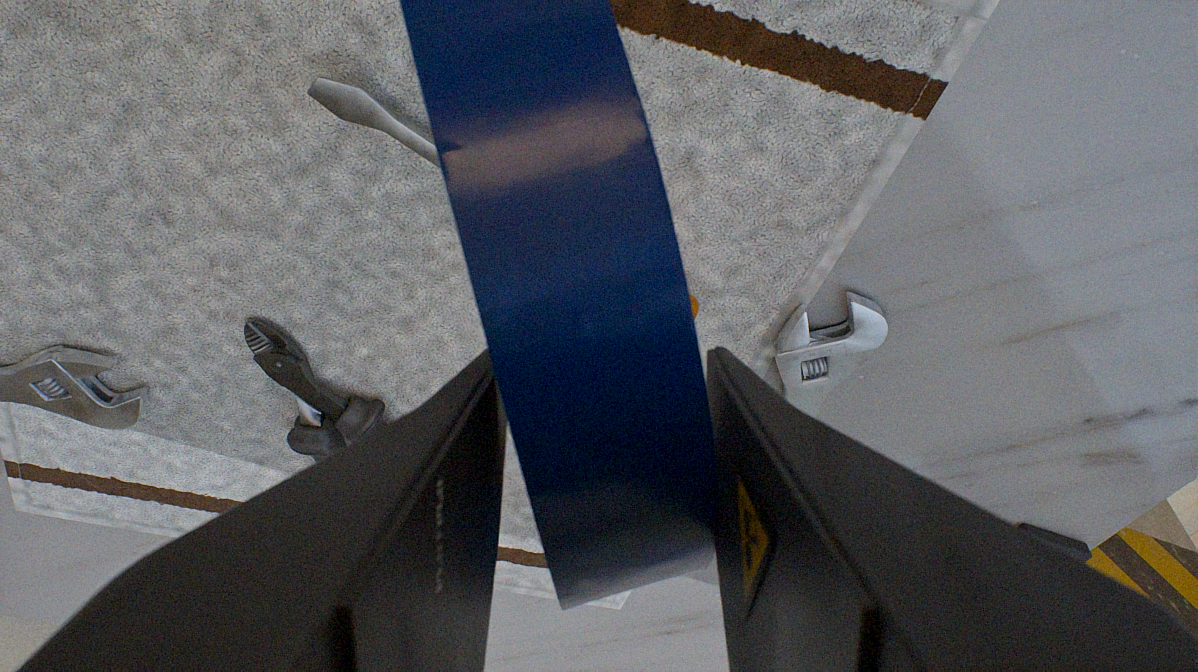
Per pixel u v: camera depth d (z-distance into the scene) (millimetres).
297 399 480
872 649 63
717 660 707
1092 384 493
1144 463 541
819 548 72
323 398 475
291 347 457
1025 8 348
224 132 380
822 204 406
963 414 510
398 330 459
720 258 427
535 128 97
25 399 477
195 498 555
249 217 410
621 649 695
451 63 98
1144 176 401
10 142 383
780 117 376
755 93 369
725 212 409
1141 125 383
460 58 98
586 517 109
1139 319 460
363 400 485
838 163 392
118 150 386
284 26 348
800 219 412
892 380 491
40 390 473
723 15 346
